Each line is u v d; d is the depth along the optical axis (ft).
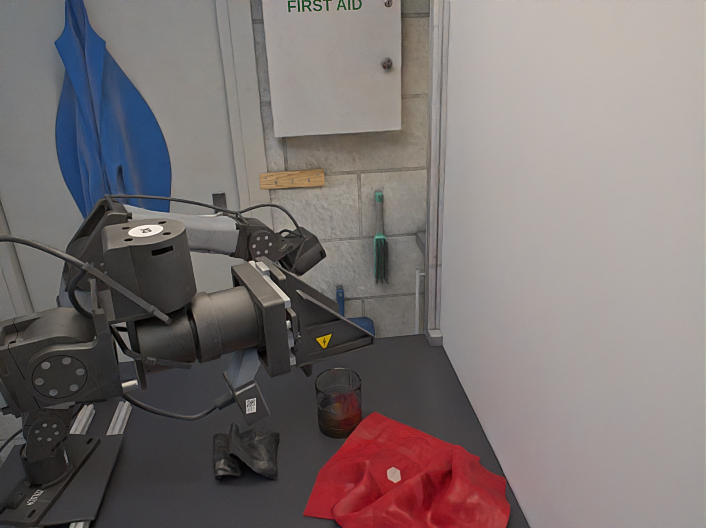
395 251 6.418
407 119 5.836
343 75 5.111
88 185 5.472
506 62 2.620
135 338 1.527
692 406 1.532
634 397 1.803
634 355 1.784
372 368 4.045
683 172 1.493
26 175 5.717
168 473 3.199
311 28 4.924
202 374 4.048
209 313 1.595
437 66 3.552
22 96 5.422
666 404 1.643
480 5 2.898
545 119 2.269
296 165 5.894
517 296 2.716
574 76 2.015
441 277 4.158
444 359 4.116
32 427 2.807
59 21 5.206
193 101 5.619
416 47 5.564
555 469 2.443
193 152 5.817
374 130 5.341
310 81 5.098
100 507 2.996
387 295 6.643
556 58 2.137
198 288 6.427
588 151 1.961
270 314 1.575
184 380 3.990
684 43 1.450
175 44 5.395
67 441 3.287
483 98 2.965
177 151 5.794
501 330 2.976
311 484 3.091
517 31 2.470
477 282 3.317
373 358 4.158
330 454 3.291
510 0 2.518
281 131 5.246
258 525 2.859
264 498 3.014
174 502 3.010
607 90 1.815
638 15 1.627
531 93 2.379
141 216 2.769
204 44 5.424
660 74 1.553
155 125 5.653
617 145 1.784
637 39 1.641
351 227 6.240
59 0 5.139
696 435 1.525
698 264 1.464
